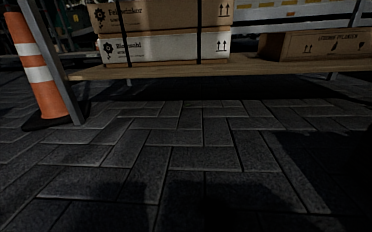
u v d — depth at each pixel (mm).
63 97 653
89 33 2654
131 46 713
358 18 919
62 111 765
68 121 734
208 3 611
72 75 654
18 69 2472
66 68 2325
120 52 730
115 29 684
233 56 901
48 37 565
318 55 645
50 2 5750
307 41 625
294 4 2118
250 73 572
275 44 701
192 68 642
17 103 1034
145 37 689
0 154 555
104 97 1054
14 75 2009
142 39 694
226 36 658
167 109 823
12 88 1402
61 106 758
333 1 2067
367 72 1108
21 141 623
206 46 684
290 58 660
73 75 652
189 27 657
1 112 908
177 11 632
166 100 940
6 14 589
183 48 697
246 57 840
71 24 5724
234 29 2337
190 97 961
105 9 650
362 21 2153
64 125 727
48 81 706
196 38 673
